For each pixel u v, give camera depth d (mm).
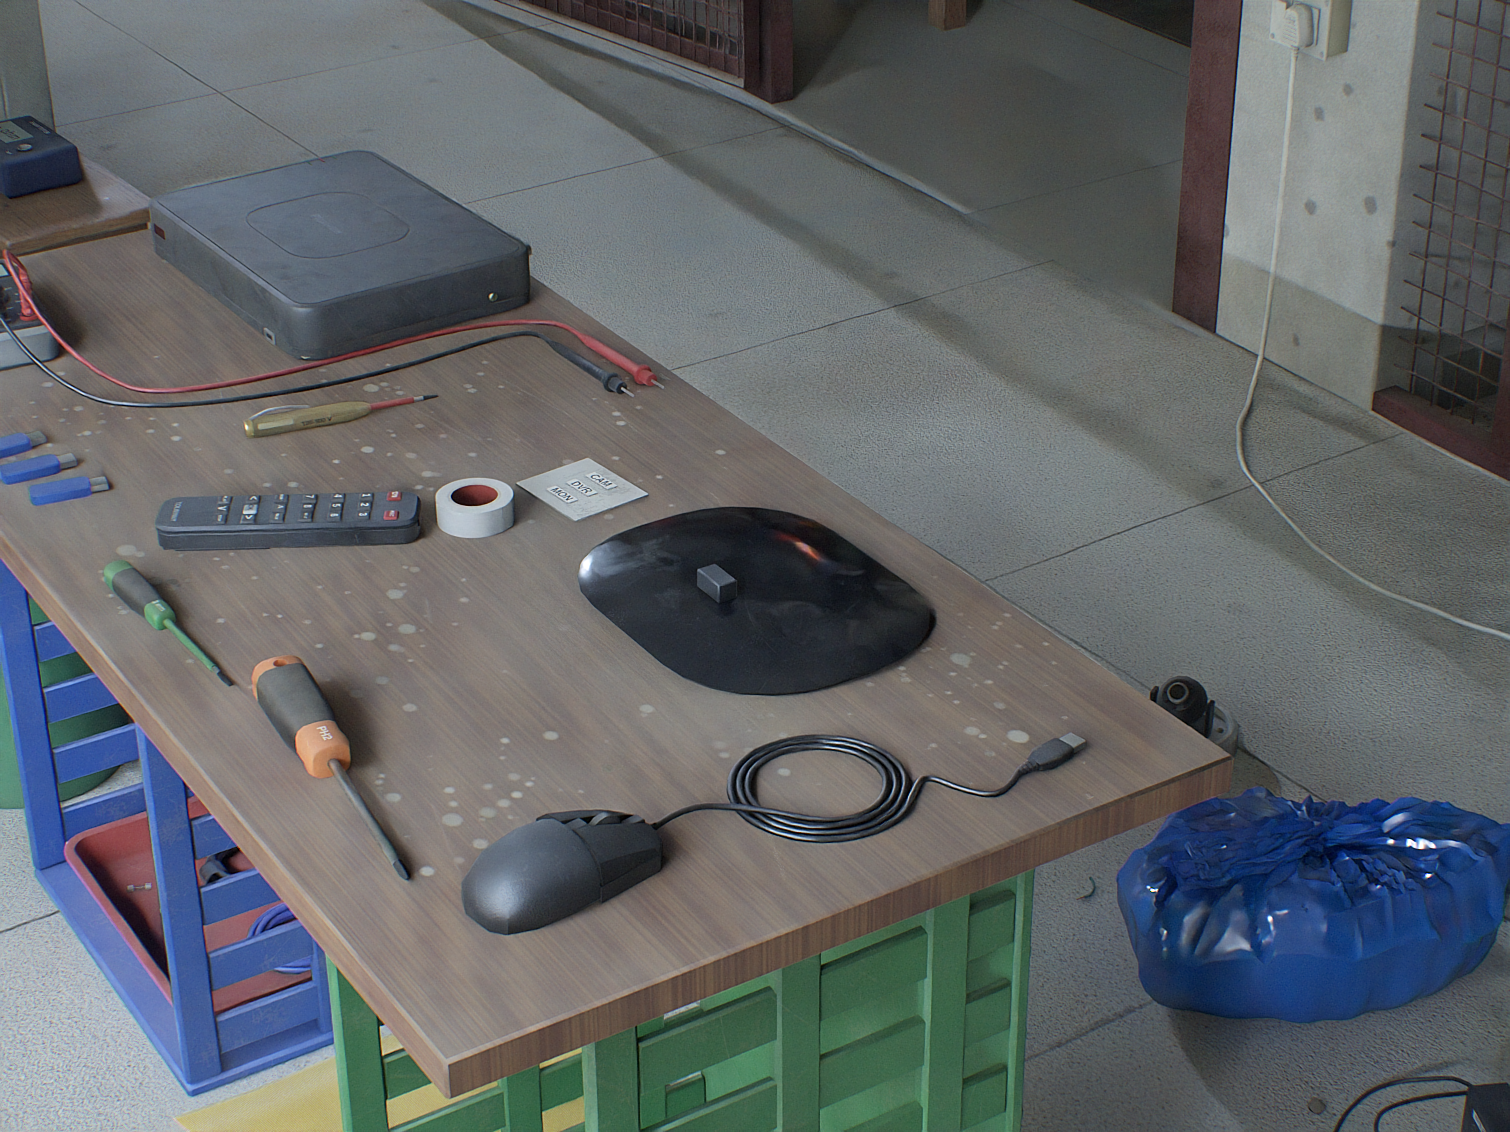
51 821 2399
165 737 1586
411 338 2055
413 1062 1824
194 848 2068
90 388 1990
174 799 2036
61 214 3635
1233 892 2191
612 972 1379
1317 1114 2136
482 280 2078
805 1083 1512
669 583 1705
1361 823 2283
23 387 1992
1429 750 2593
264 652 1658
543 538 1784
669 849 1473
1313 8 3073
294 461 1884
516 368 2016
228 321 2094
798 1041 1495
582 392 1979
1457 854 2234
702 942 1400
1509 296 3284
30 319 2018
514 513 1815
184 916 2085
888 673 1632
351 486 1851
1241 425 3202
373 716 1593
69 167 3706
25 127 3762
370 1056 1798
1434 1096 2150
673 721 1586
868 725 1581
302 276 2055
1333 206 3192
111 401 1962
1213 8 3280
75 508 1825
